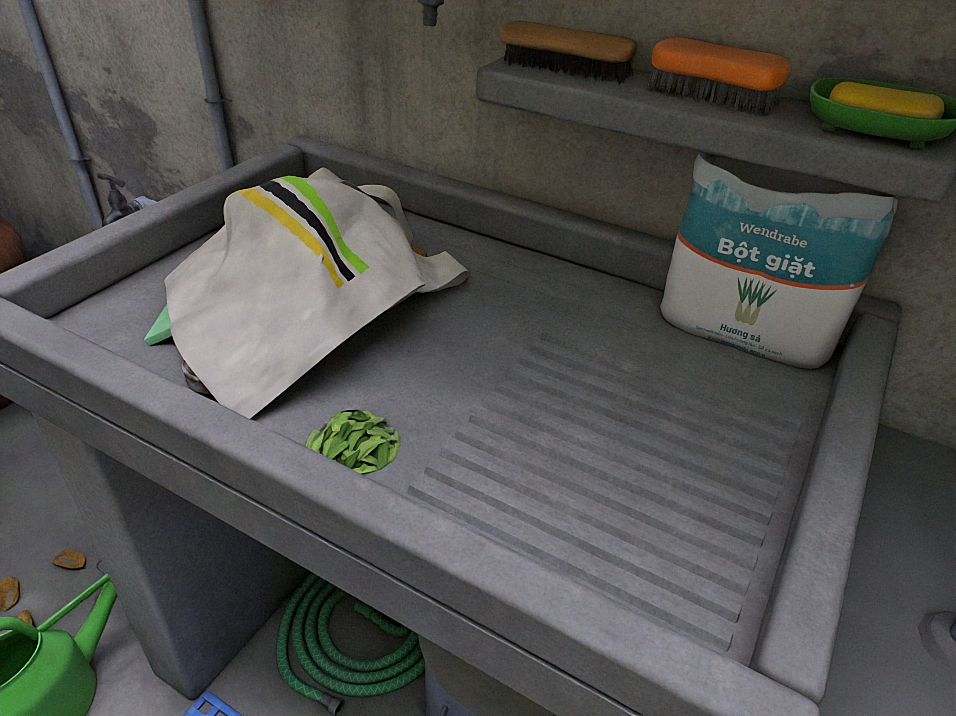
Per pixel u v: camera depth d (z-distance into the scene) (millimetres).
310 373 758
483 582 504
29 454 1653
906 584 705
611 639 471
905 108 634
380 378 755
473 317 847
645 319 855
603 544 590
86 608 1356
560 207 957
